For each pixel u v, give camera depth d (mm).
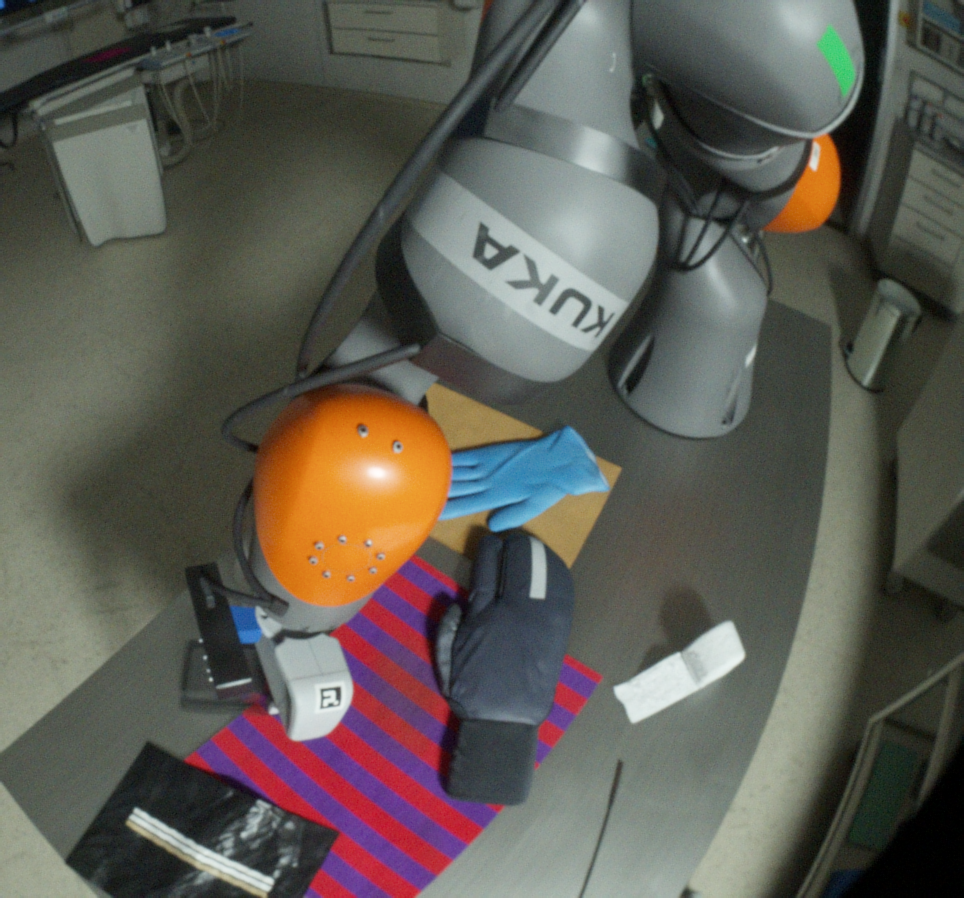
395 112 4239
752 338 606
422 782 431
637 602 529
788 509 553
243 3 4758
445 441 355
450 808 406
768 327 801
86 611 1547
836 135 3017
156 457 1982
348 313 2443
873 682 839
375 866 371
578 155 246
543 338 273
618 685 463
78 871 372
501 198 260
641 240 256
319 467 331
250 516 1757
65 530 1780
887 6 1501
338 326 2388
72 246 3266
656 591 532
